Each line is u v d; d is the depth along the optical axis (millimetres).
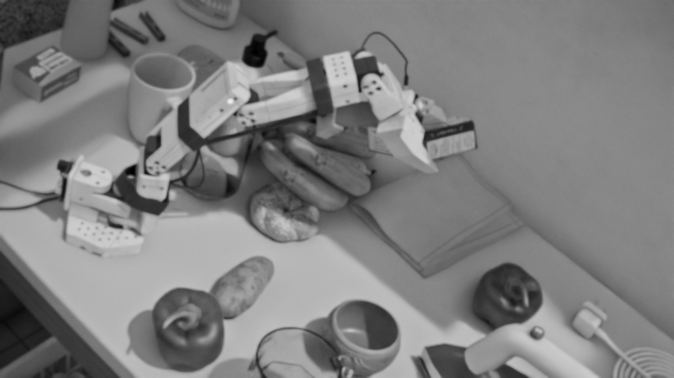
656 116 1231
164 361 1025
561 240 1399
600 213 1341
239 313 1087
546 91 1320
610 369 1229
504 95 1364
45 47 1352
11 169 1155
